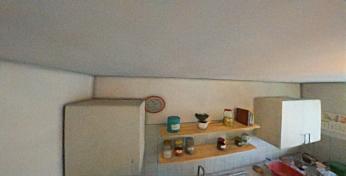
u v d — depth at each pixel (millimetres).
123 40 190
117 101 839
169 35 171
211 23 132
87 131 608
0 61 323
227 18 120
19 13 106
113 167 624
